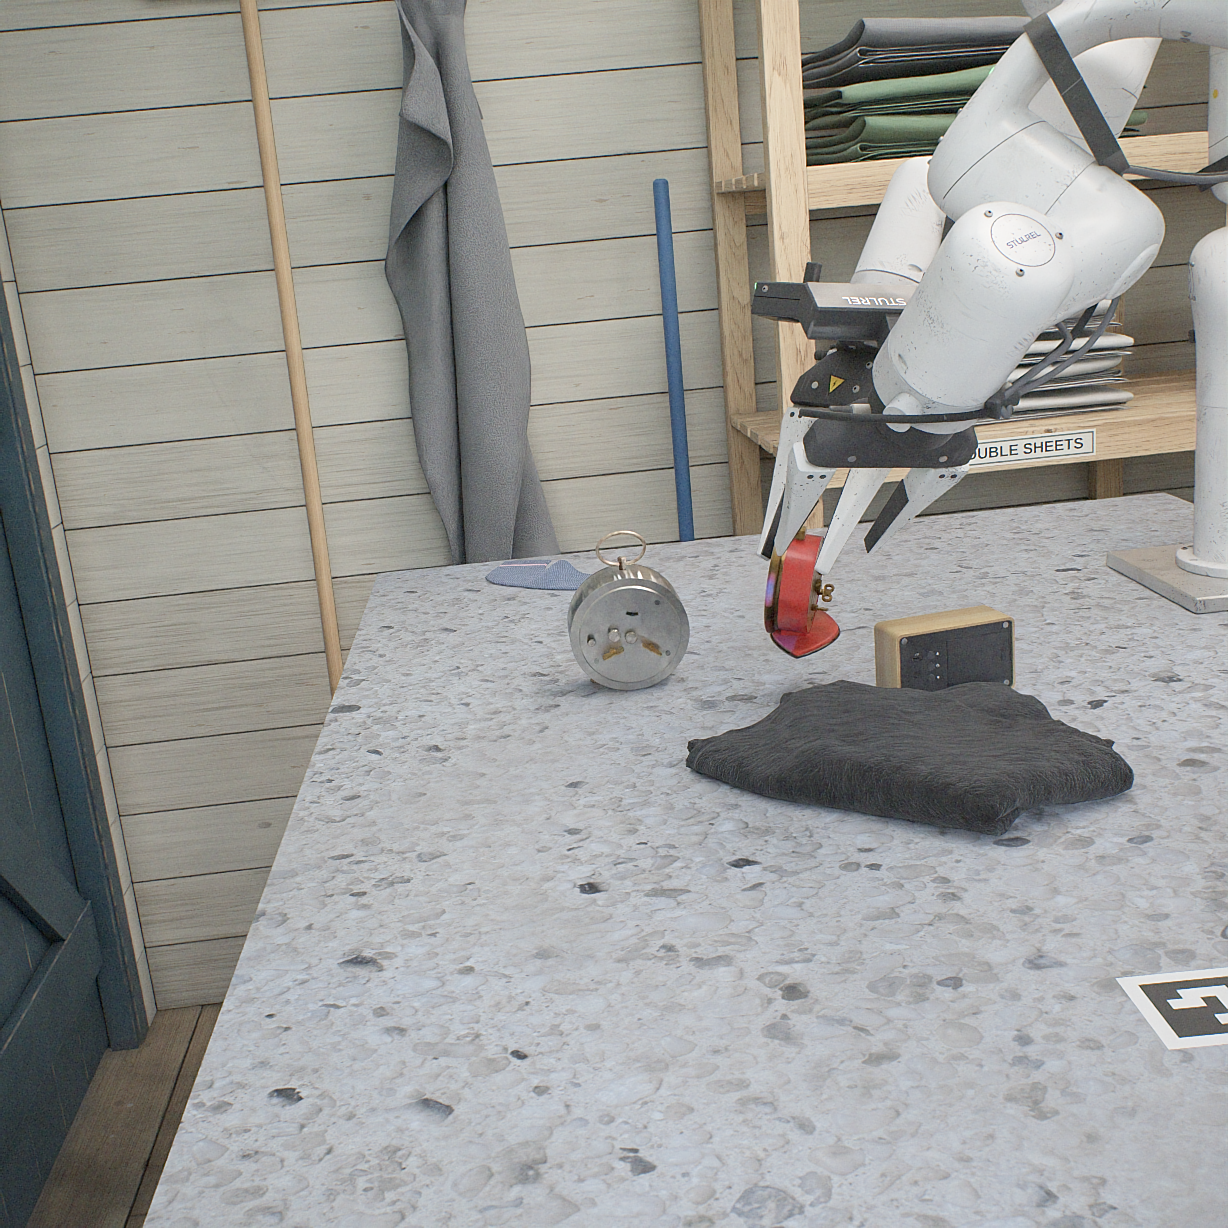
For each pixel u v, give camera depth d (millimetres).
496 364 1993
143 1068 2195
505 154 2061
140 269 2057
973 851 845
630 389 2165
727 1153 594
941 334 809
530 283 2111
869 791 894
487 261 1958
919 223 1088
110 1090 2144
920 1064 642
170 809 2272
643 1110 628
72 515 2138
